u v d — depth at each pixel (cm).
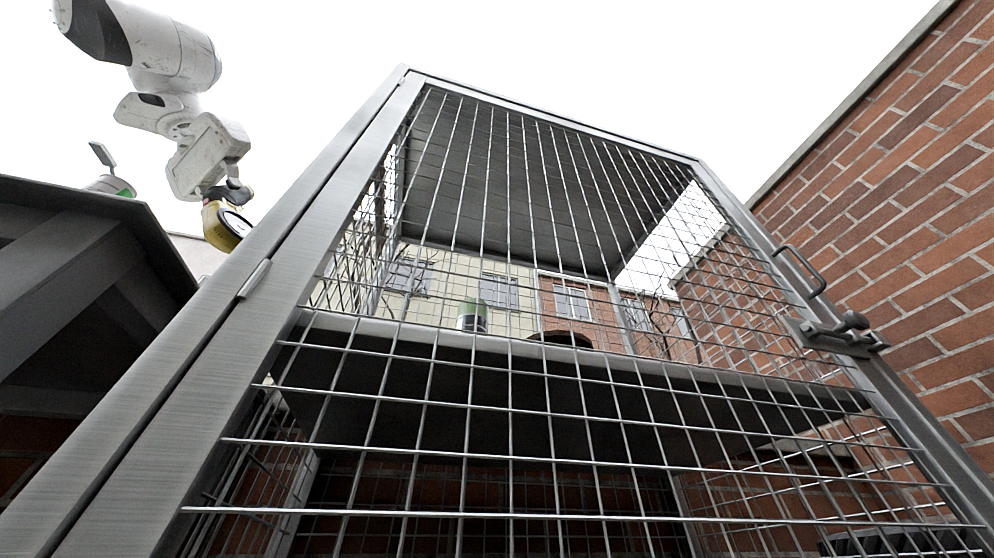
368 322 35.5
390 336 35.2
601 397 47.6
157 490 19.8
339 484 69.9
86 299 31.8
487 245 127.6
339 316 35.0
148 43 49.9
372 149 51.9
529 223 119.9
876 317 115.4
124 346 52.0
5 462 58.3
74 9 44.0
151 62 51.7
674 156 96.8
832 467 111.6
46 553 17.2
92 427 20.5
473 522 72.3
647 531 26.8
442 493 74.2
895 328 110.2
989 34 101.8
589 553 72.4
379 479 72.5
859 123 131.4
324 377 41.5
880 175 121.7
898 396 48.3
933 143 109.5
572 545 74.7
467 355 38.0
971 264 96.8
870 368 51.2
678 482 88.0
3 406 58.8
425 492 73.4
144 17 49.2
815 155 145.6
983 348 91.9
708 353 181.6
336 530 64.9
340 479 70.5
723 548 83.8
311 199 40.5
